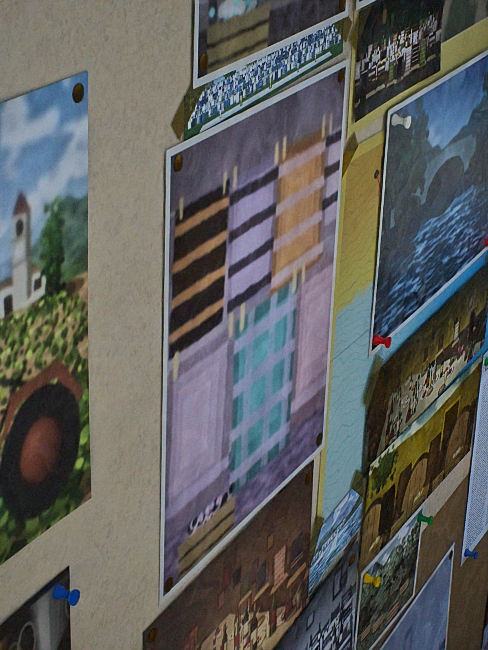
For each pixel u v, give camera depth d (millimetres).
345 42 1063
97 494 885
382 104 1144
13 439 791
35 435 810
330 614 1283
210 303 960
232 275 979
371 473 1296
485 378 1552
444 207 1321
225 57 906
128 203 846
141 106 836
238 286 990
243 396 1035
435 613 1579
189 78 877
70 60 765
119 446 897
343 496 1255
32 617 848
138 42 819
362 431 1262
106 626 931
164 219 886
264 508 1113
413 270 1285
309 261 1084
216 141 919
